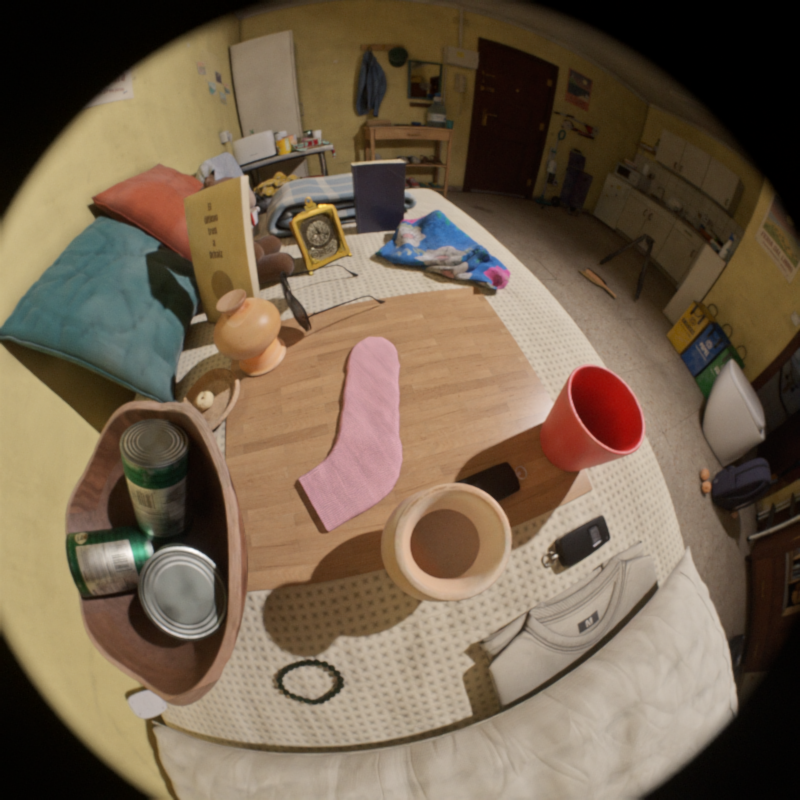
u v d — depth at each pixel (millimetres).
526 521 266
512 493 267
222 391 327
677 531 243
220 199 232
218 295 355
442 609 228
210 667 109
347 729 159
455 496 174
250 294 337
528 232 1840
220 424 317
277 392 334
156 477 163
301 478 277
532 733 92
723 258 653
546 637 194
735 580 512
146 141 213
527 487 280
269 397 331
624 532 251
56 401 190
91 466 181
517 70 768
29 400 126
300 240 405
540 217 2109
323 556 249
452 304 411
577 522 262
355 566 245
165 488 174
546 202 2360
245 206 243
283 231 533
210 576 148
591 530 245
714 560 628
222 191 223
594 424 287
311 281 449
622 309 1412
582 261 1684
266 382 342
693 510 778
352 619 223
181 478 190
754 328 586
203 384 336
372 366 343
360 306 407
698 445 937
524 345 378
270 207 544
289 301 337
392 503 275
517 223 1925
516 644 193
